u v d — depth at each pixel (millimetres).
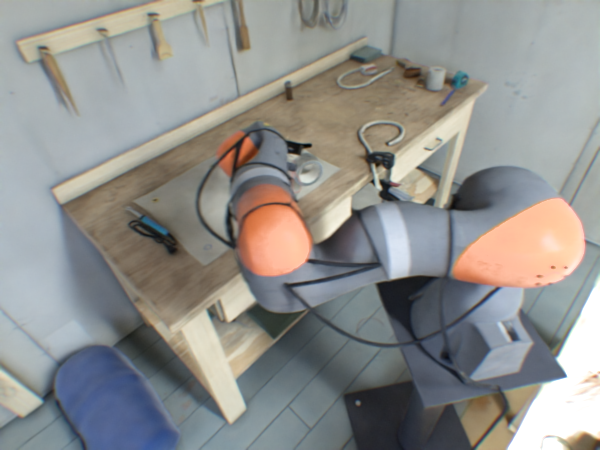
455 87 1837
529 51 1927
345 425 1601
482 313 766
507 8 1895
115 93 1369
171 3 1343
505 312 762
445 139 1849
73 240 1511
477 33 2054
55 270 1515
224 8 1519
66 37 1167
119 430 1402
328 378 1747
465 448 1503
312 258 653
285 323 1696
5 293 1414
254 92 1798
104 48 1276
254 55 1728
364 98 1834
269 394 1711
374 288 2083
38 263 1452
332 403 1667
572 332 991
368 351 1828
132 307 1898
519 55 1968
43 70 1182
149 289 1095
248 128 957
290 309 694
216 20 1518
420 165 2804
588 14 1690
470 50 2126
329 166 1462
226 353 1619
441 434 1544
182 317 1025
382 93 1859
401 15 2301
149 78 1432
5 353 1524
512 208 608
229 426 1625
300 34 1866
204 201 1357
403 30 2342
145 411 1473
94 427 1433
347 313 1982
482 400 1639
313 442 1563
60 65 1208
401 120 1672
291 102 1849
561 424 841
